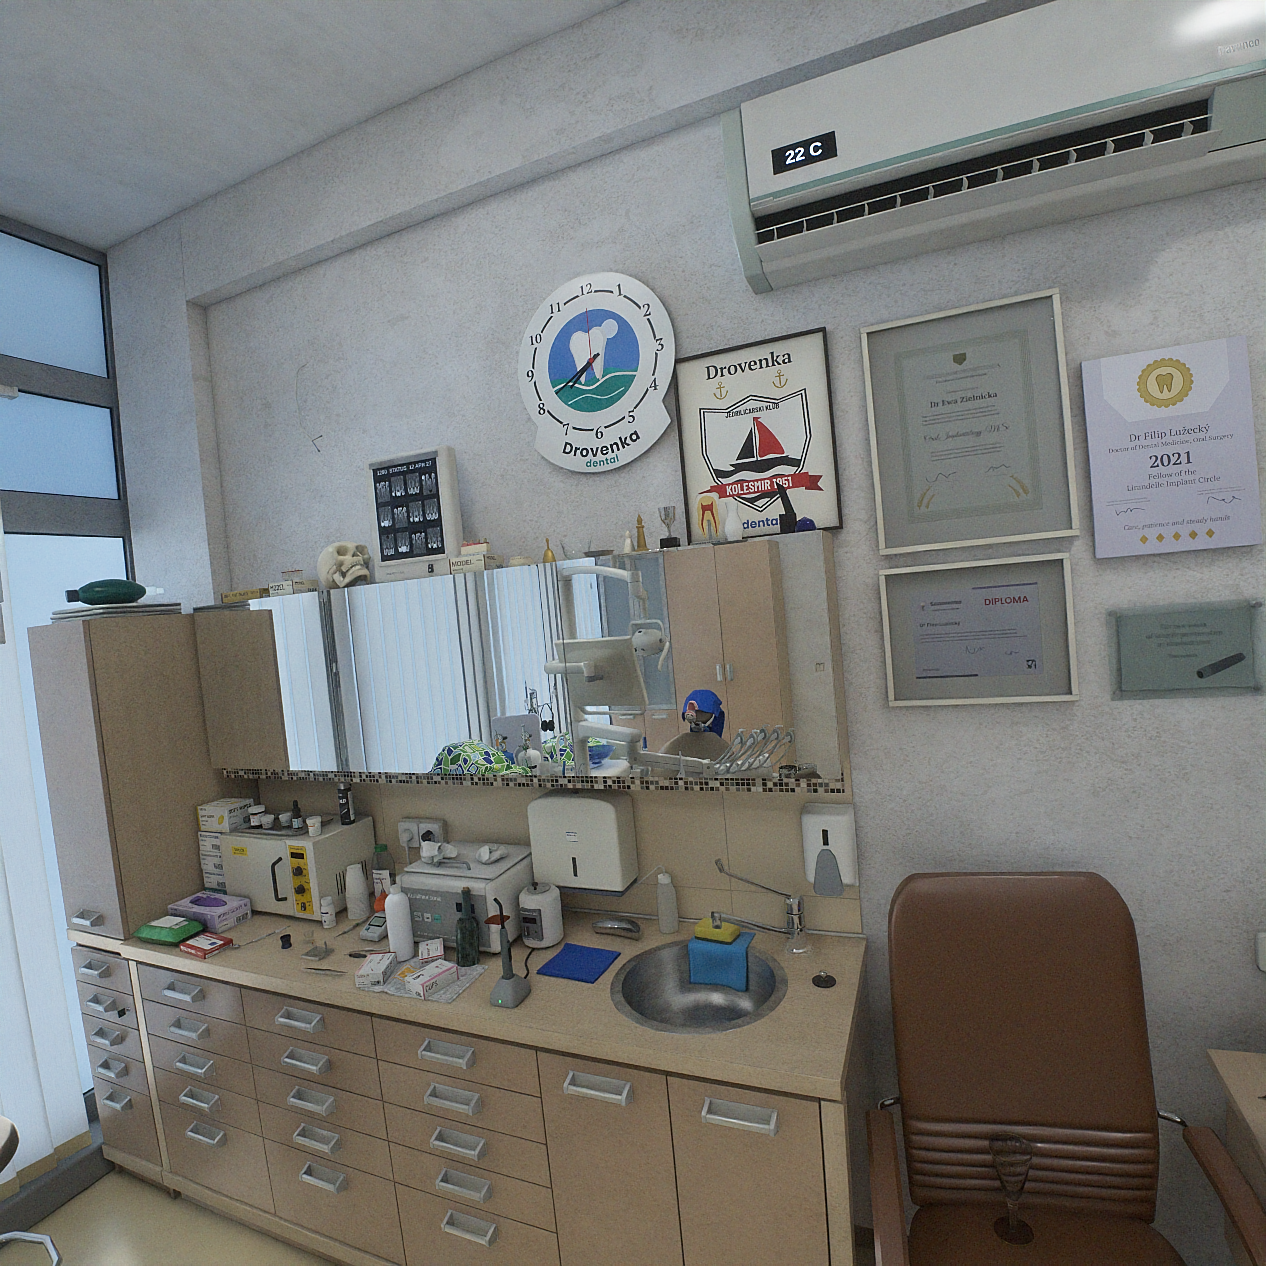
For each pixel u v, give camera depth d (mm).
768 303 1770
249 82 1911
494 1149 1609
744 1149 1364
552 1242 1565
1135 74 1261
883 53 1604
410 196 2075
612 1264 1506
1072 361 1522
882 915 1766
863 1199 1497
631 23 1773
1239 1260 1313
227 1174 2018
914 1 1515
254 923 2193
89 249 2620
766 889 1720
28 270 2434
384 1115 1741
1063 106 1313
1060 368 1507
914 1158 1410
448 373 2158
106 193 2313
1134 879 1543
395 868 2370
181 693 2364
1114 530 1492
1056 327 1504
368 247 2247
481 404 2119
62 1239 2026
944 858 1699
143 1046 2131
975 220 1477
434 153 2032
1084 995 1382
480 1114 1617
